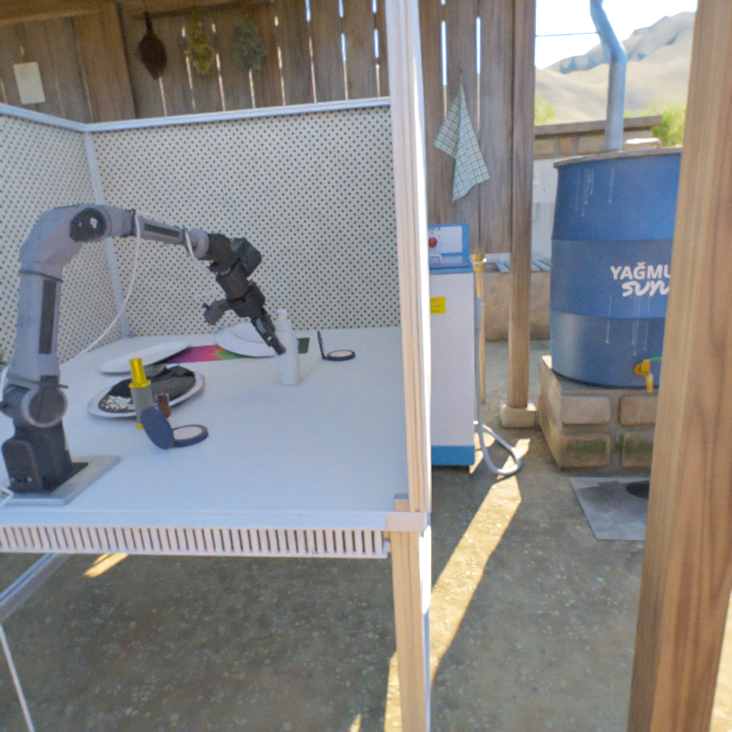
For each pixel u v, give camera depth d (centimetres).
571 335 210.7
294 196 169.7
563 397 208.2
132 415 107.5
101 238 82.1
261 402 113.0
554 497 199.8
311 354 150.0
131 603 157.9
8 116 140.1
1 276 136.3
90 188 173.1
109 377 139.9
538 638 135.6
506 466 225.9
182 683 129.1
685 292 67.0
